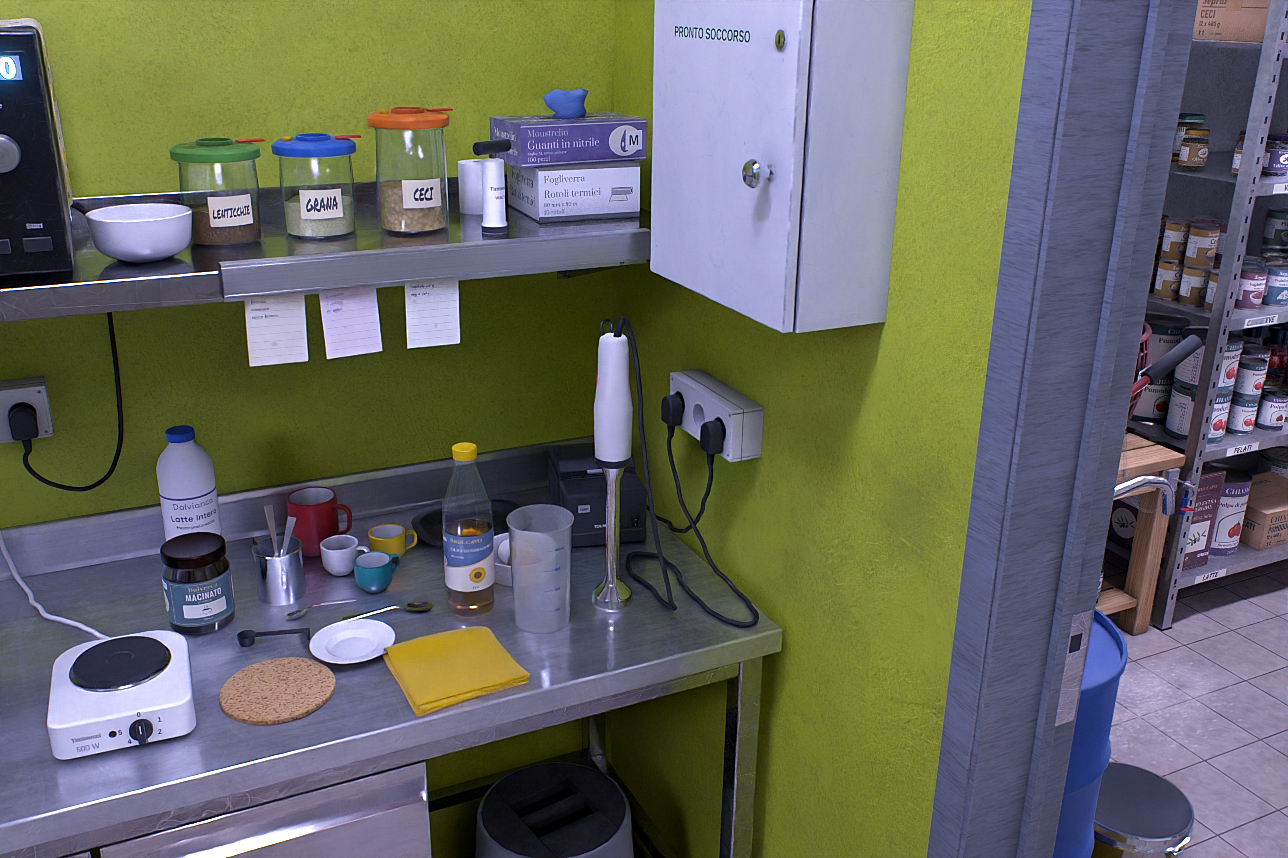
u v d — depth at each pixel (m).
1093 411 1.256
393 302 1.987
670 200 1.576
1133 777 2.408
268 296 1.492
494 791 2.054
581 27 1.976
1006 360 1.232
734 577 1.884
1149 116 1.151
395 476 2.073
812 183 1.314
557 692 1.575
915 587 1.447
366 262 1.519
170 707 1.421
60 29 1.646
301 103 1.819
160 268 1.470
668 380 2.004
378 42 1.840
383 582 1.789
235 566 1.883
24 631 1.686
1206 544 3.396
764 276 1.383
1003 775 1.412
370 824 1.539
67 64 1.663
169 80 1.727
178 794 1.378
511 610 1.761
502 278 2.060
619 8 1.973
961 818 1.416
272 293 1.479
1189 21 1.149
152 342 1.836
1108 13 1.101
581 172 1.793
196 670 1.596
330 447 2.021
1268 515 3.489
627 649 1.661
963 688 1.376
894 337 1.414
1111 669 1.874
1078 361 1.236
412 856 1.586
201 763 1.405
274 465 1.988
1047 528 1.301
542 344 2.136
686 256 1.557
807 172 1.306
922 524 1.416
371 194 1.906
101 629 1.694
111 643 1.529
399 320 2.002
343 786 1.502
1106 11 1.099
